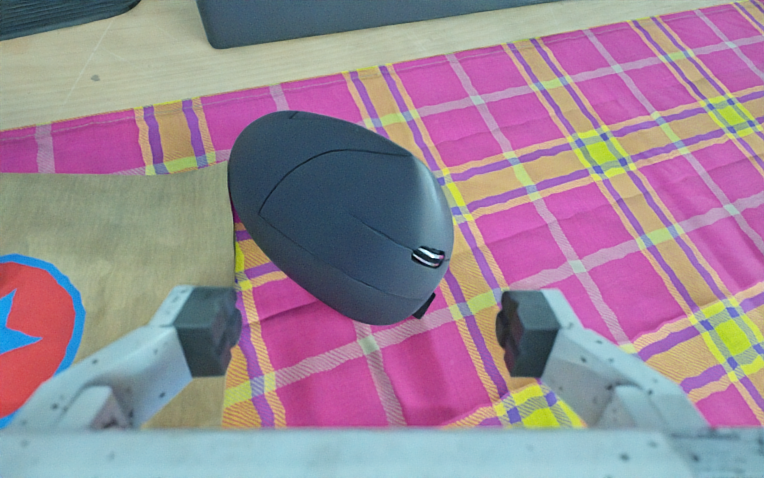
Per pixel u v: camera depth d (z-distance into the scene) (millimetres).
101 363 80
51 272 173
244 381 167
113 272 177
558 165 242
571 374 94
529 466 57
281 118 160
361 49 263
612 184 241
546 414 177
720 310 213
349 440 60
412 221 147
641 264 219
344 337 180
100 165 200
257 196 166
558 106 264
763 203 251
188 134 216
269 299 183
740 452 59
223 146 215
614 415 78
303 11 235
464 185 225
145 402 89
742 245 234
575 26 306
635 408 74
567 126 256
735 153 267
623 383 82
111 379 80
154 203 192
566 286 207
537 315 98
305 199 155
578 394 93
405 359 179
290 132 154
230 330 106
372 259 155
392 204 144
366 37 269
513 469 56
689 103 283
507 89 264
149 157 206
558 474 56
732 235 236
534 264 210
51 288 171
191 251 185
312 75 247
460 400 175
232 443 59
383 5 251
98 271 176
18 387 153
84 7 242
